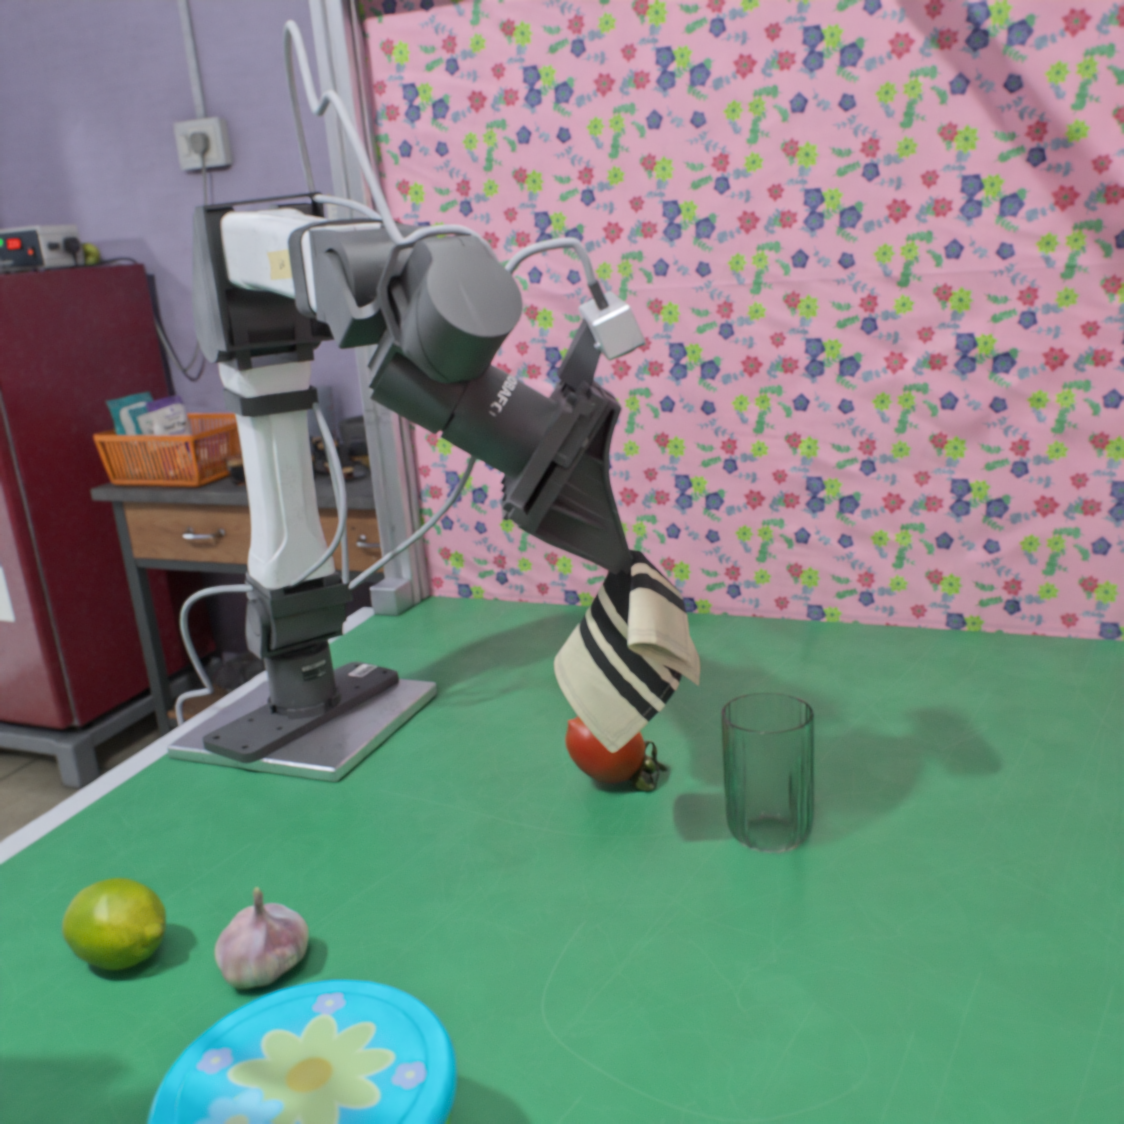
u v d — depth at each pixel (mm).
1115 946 652
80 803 932
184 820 884
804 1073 576
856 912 703
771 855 772
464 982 667
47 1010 672
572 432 653
